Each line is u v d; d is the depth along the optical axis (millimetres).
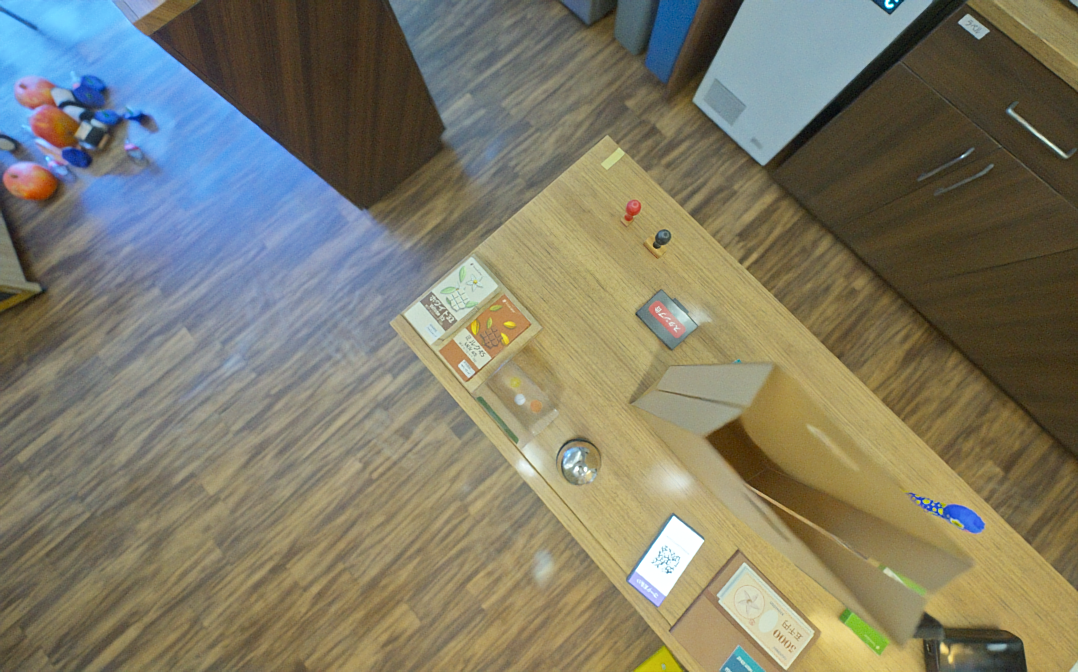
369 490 1451
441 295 578
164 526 1435
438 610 1388
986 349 1363
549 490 597
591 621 1380
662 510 592
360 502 1445
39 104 1629
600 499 595
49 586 1405
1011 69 840
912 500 312
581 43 1742
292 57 968
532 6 1773
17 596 1400
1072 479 1448
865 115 1131
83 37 1757
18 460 1473
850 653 561
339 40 1017
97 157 1665
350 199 1501
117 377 1520
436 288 579
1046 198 947
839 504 444
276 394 1507
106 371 1524
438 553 1417
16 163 1662
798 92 1280
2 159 1665
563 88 1707
